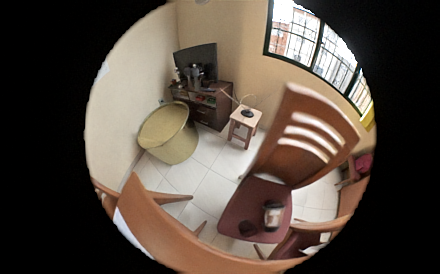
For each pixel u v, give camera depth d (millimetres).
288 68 579
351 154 513
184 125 774
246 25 402
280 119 204
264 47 562
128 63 318
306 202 647
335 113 149
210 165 993
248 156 1073
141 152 955
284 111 188
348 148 128
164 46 589
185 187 812
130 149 751
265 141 275
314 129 218
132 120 704
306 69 503
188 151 965
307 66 464
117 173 504
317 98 159
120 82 349
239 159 1049
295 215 577
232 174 938
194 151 1091
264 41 510
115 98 368
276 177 483
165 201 338
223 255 90
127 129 657
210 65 699
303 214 556
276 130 229
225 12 308
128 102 566
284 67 594
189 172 924
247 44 574
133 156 814
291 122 219
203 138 1216
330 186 672
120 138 567
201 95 1017
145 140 654
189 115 875
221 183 874
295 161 337
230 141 1199
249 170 415
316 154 259
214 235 508
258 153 323
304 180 342
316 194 674
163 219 140
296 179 388
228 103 1116
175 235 114
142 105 784
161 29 348
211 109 945
